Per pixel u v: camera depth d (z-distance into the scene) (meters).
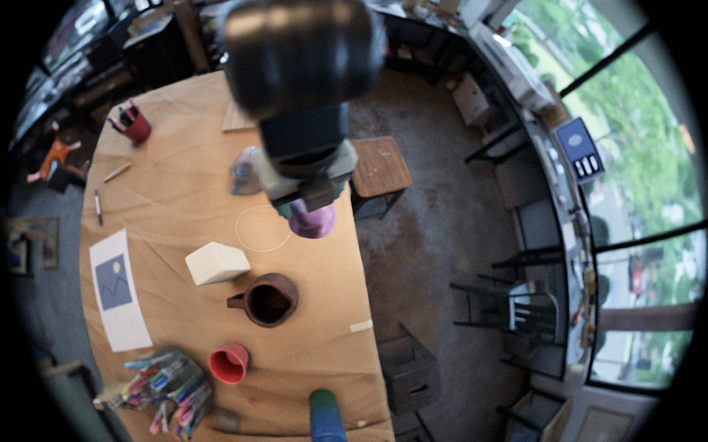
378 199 1.680
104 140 0.439
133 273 0.413
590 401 0.616
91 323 0.279
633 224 8.711
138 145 0.498
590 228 1.060
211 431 0.333
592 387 0.700
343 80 0.082
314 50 0.064
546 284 1.310
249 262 0.540
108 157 0.440
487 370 1.549
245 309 0.364
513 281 1.271
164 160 0.525
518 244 2.012
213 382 0.410
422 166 1.875
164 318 0.418
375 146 1.032
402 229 1.670
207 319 0.464
